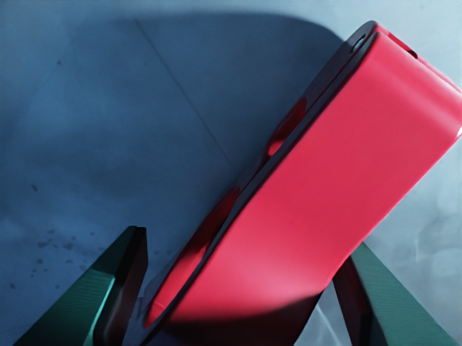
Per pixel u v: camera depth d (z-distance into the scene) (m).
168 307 0.080
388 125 0.076
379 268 0.090
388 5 0.101
